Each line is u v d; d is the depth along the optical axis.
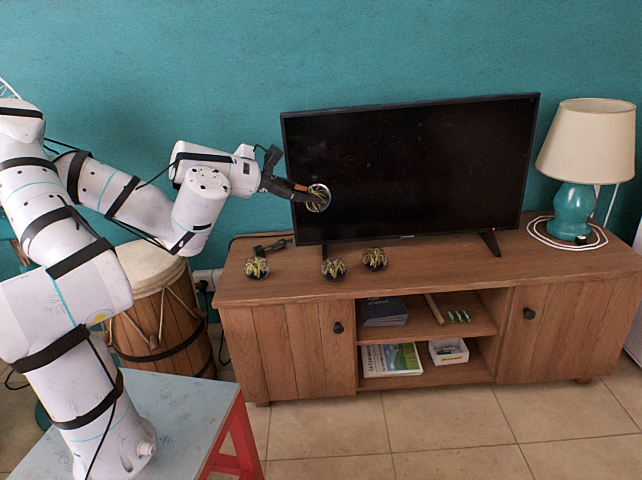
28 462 0.799
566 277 1.159
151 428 0.836
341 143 1.176
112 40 1.246
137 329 1.233
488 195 1.259
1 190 0.699
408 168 1.214
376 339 1.324
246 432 0.986
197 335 1.388
